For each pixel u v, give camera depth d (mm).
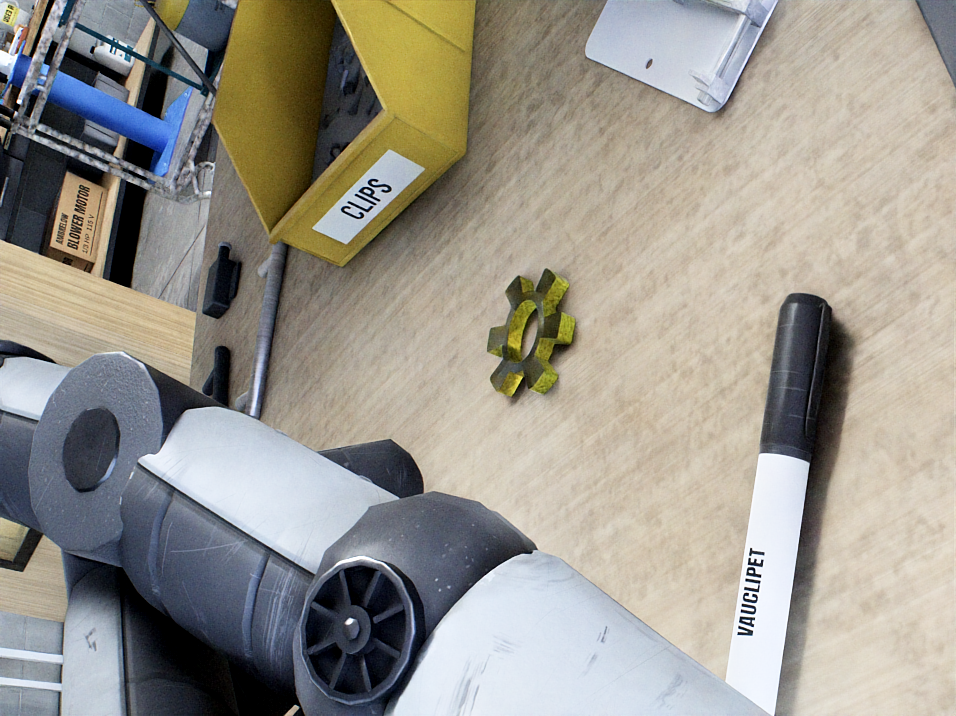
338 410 517
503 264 440
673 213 371
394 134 466
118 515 119
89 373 126
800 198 330
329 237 529
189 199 3219
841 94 330
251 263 674
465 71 505
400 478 221
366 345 512
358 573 110
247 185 510
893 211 304
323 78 579
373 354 504
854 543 284
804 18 351
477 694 103
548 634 110
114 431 122
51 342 1260
